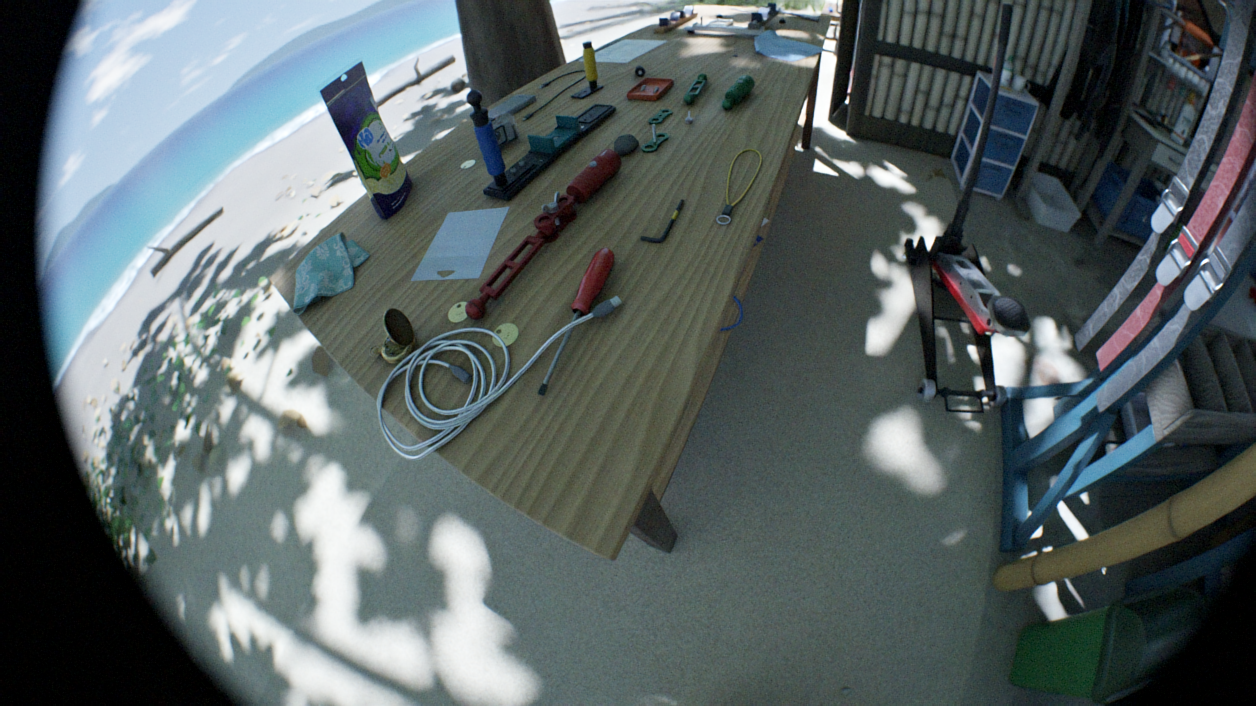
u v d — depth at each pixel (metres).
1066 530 0.609
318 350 1.238
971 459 0.888
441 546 0.762
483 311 0.409
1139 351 0.445
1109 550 0.291
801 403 1.120
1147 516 0.247
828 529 0.820
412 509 0.831
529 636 0.605
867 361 1.209
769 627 0.636
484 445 0.302
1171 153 0.953
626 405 0.338
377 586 0.615
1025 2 1.413
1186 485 0.448
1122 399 0.471
